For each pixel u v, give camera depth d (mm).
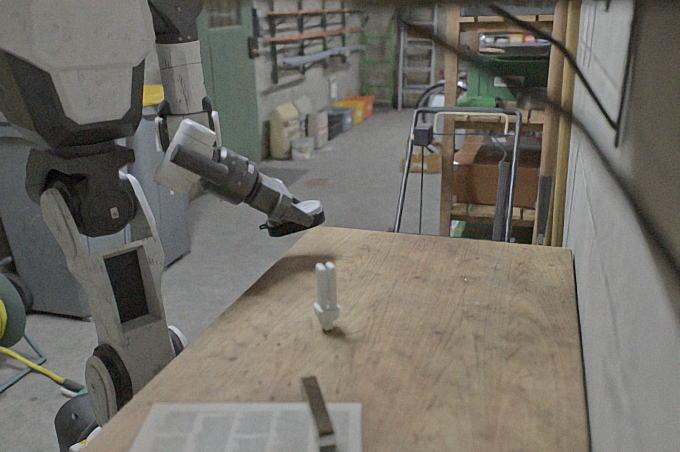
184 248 3477
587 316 890
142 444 713
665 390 397
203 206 4388
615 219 699
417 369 849
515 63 2685
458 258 1212
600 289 770
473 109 2328
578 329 951
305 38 6164
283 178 5044
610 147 803
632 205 274
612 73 879
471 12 2364
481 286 1091
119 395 1226
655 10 564
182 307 2922
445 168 2496
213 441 715
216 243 3700
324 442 685
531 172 2497
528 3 253
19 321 2419
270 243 3684
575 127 271
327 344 915
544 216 1679
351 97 7869
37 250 2716
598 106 691
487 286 1091
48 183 1284
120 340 1212
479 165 2553
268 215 1165
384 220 4037
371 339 926
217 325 975
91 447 713
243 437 720
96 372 1221
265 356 887
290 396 795
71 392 2259
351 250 1261
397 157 5673
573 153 1595
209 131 1110
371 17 8083
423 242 1296
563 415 751
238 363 871
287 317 996
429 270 1160
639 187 553
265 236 3797
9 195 2644
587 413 787
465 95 2945
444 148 2470
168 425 743
